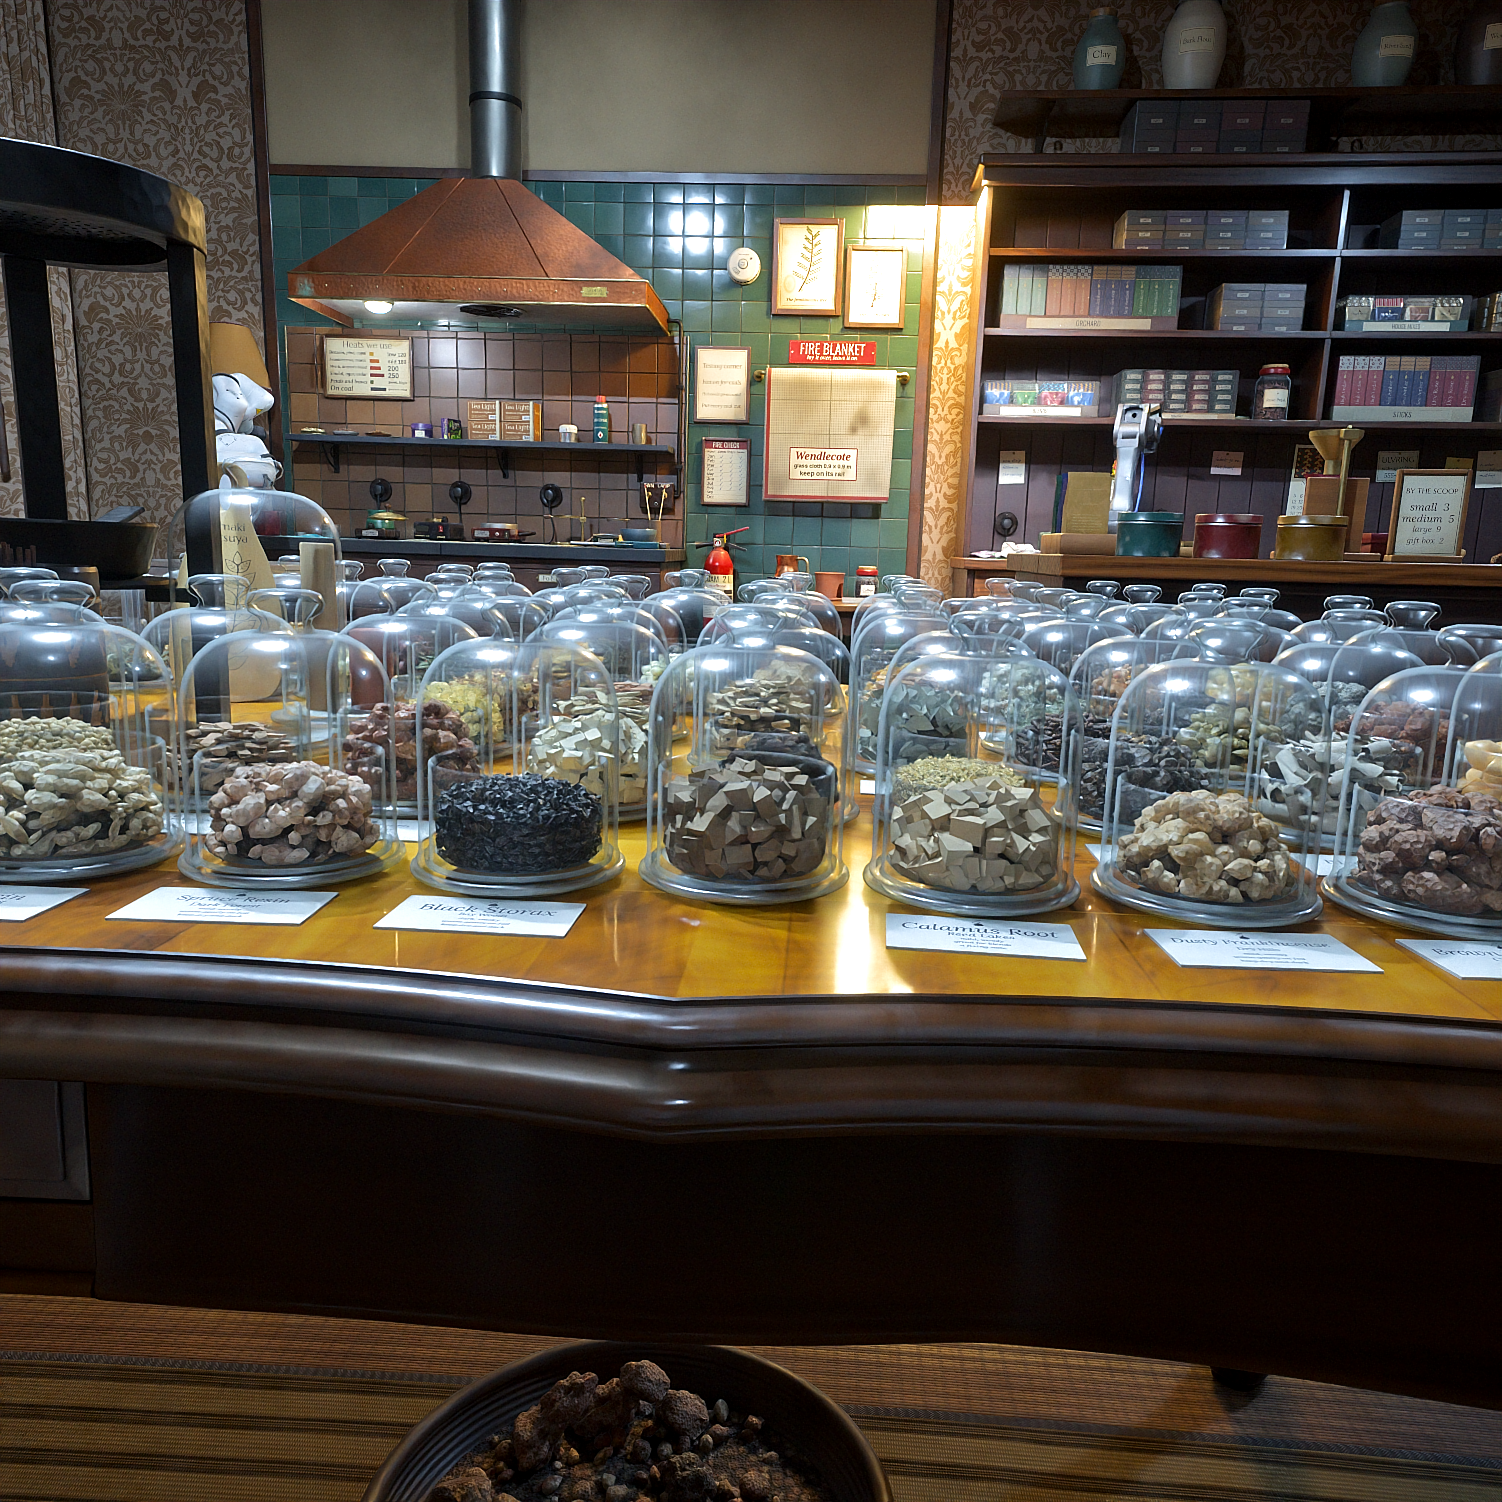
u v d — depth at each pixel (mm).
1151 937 480
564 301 3704
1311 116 3882
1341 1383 481
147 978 423
